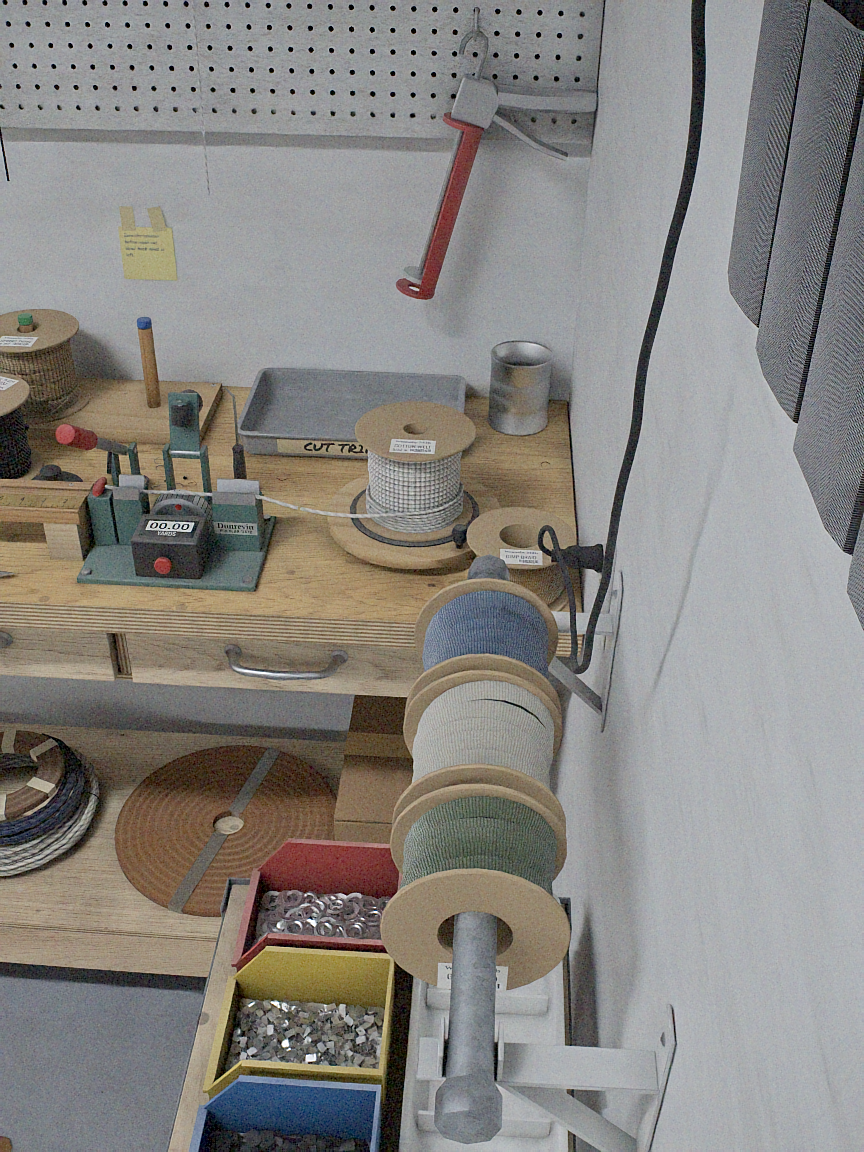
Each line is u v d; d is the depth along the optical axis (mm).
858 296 283
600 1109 953
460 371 1732
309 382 1729
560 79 1465
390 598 1342
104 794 1974
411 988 1024
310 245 1635
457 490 1403
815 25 332
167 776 1993
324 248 1637
